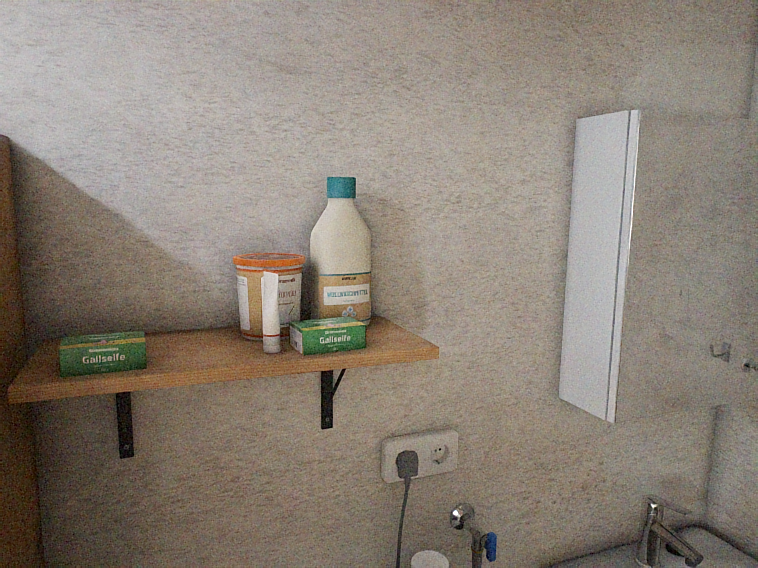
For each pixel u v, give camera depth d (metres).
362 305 0.888
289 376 0.947
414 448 1.037
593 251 1.058
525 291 1.101
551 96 1.057
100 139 0.792
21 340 0.766
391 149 0.955
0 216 0.690
